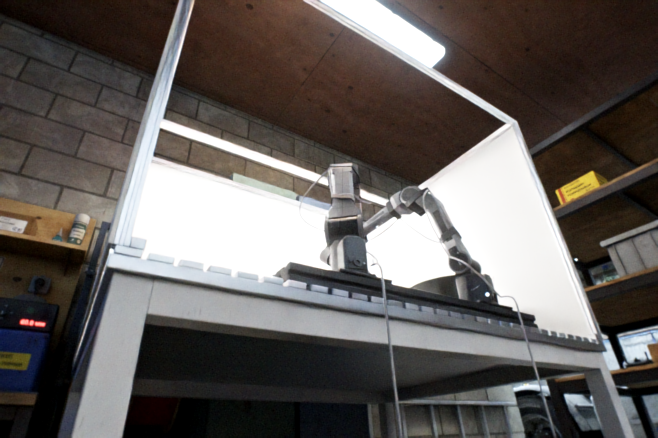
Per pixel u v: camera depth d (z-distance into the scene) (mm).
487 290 925
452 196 1760
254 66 2608
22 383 1175
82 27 2312
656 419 3579
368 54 2555
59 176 1992
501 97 2910
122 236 501
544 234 1339
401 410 2453
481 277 910
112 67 2487
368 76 2711
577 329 1171
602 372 1038
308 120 3065
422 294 781
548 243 1319
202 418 1457
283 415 1576
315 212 2094
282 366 1100
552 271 1283
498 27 2405
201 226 1680
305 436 1586
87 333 738
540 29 2423
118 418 414
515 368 1246
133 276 491
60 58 2304
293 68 2633
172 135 2509
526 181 1453
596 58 2622
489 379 1314
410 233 1940
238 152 1682
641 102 2129
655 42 2519
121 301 470
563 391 1948
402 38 2357
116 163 2204
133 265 488
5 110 1989
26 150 1958
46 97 2145
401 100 2912
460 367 1227
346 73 2683
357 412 1772
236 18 2305
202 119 2713
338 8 2179
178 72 2625
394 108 2981
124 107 2402
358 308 658
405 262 1917
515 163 1515
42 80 2177
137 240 506
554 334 970
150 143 583
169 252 1547
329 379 1354
